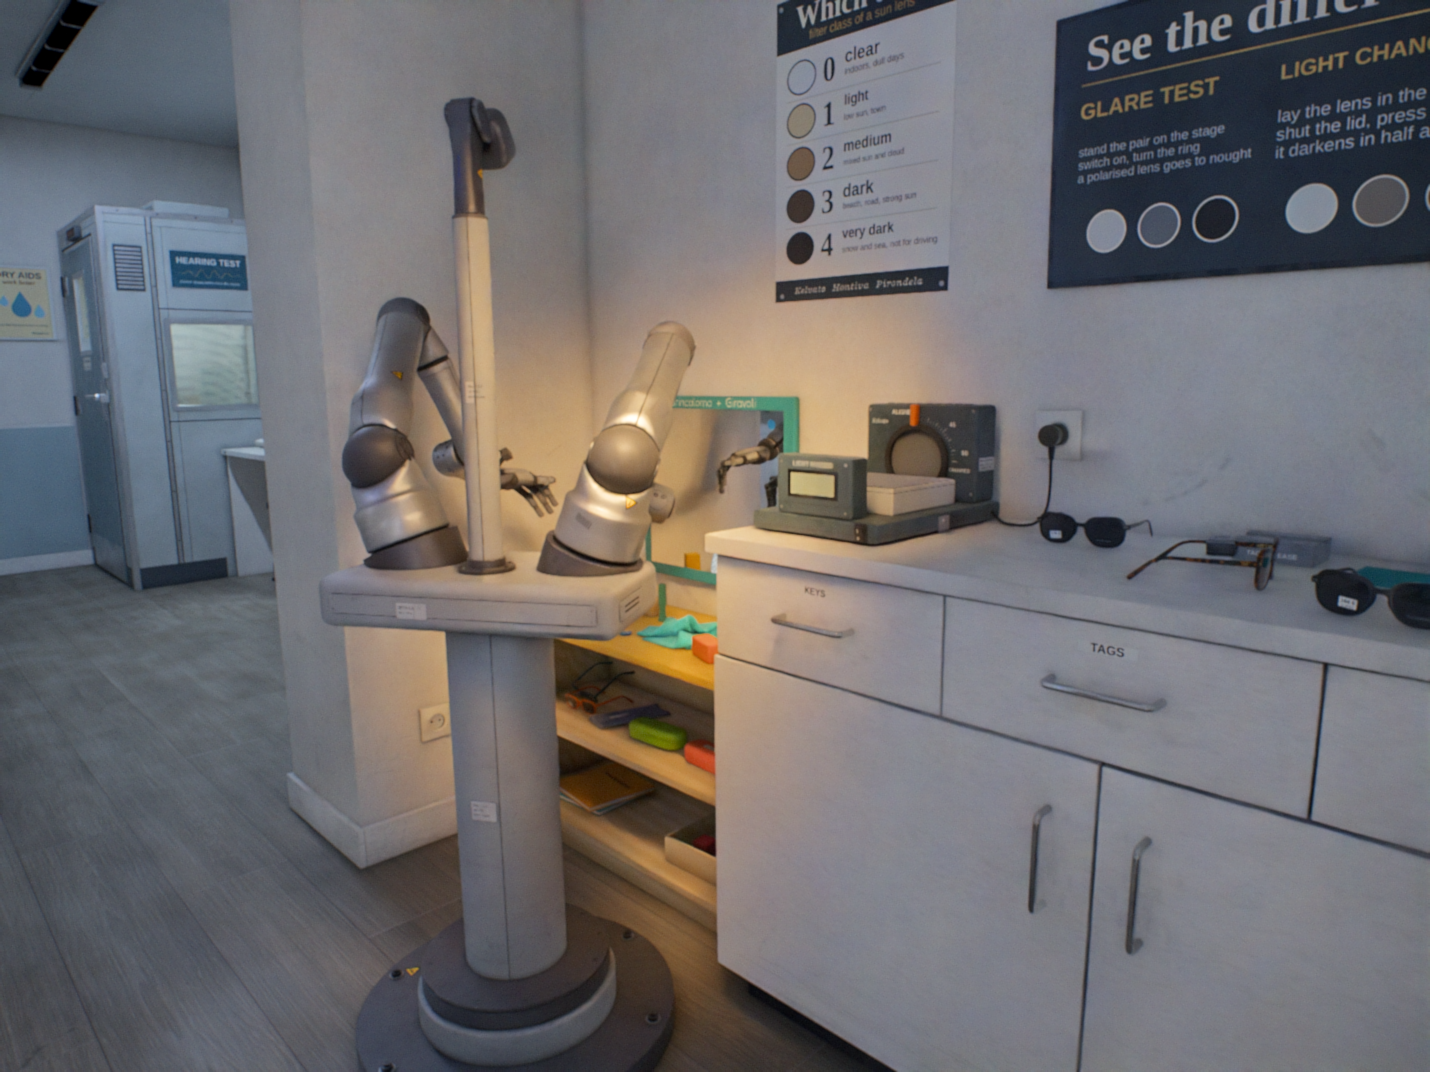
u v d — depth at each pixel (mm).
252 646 3917
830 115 1787
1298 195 1241
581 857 2155
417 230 2050
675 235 2138
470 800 1452
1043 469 1566
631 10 2152
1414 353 1179
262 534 5423
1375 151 1172
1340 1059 916
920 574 1198
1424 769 838
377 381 1544
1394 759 854
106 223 4726
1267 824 942
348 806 2148
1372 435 1224
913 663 1236
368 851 2110
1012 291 1567
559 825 1532
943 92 1611
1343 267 1216
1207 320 1353
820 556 1315
